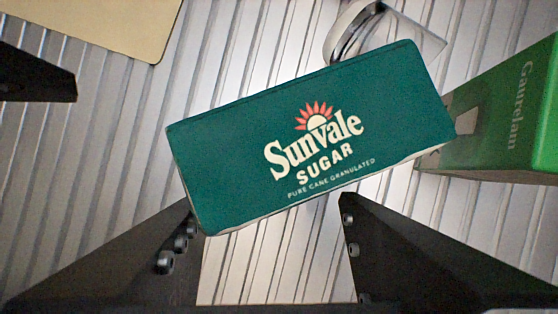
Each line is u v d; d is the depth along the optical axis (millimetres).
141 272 63
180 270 95
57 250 377
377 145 93
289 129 92
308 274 335
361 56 98
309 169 91
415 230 93
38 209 379
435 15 327
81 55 380
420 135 95
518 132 163
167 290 82
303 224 337
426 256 74
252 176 90
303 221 337
